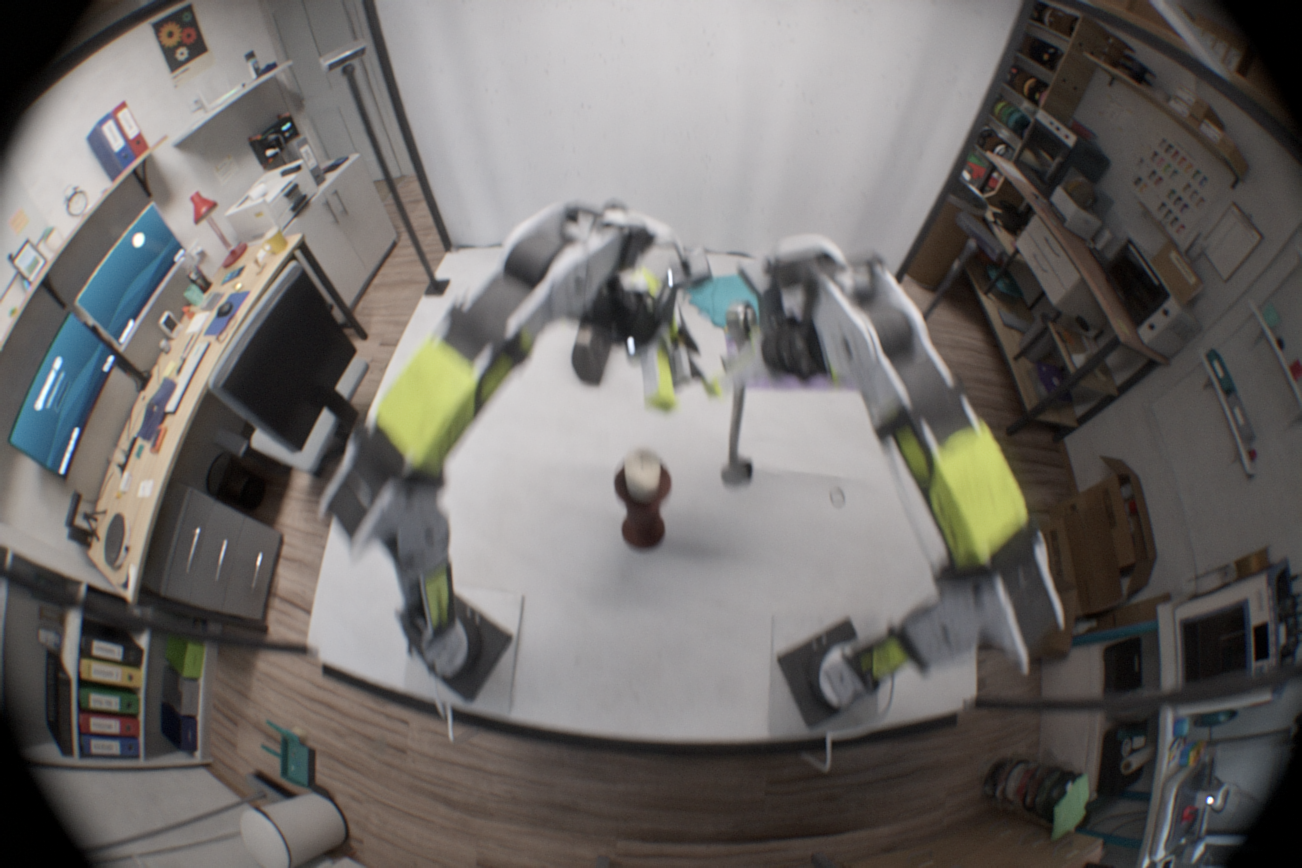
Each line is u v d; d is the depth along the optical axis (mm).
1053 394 1399
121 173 448
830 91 622
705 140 771
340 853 779
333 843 740
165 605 676
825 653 551
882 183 786
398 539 299
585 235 336
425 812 956
